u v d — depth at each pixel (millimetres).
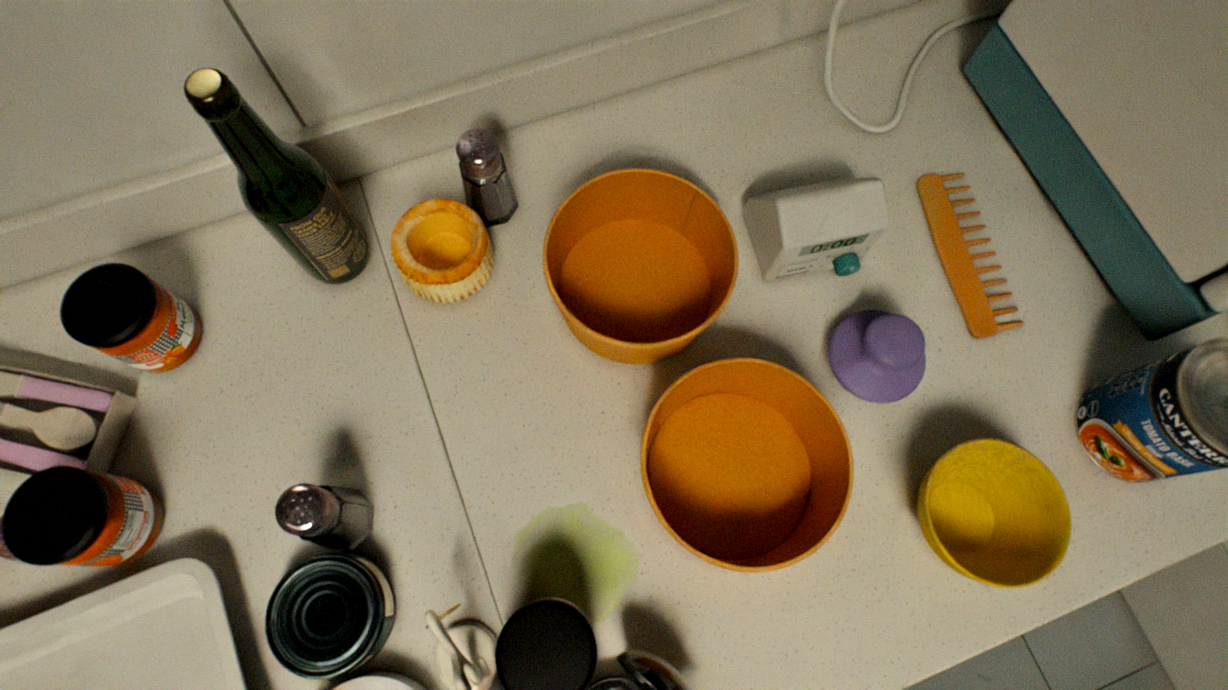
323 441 575
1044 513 530
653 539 558
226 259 621
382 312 610
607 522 561
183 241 625
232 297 610
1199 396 490
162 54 470
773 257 587
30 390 557
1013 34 611
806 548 492
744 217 638
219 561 545
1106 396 565
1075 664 1378
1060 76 583
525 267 626
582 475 572
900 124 680
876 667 534
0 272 586
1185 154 511
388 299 613
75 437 547
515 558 552
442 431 580
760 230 604
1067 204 624
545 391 592
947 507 567
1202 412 487
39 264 595
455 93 596
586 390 593
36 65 444
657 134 670
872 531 565
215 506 558
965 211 654
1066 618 1404
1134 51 518
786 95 687
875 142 673
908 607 548
